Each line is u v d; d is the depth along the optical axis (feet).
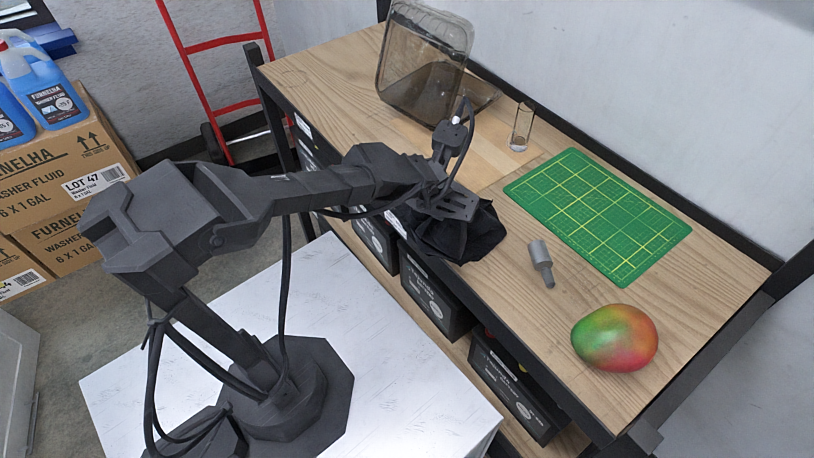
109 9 5.748
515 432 3.277
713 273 2.553
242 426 2.149
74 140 5.180
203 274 6.231
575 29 2.878
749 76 2.216
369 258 4.251
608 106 2.958
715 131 2.478
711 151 2.550
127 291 6.058
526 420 3.180
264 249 6.504
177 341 1.284
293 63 3.925
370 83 3.735
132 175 5.869
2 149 4.861
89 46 5.866
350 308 2.583
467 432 2.161
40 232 5.631
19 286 5.895
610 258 2.606
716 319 2.371
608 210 2.840
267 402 1.717
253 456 2.066
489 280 2.522
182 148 7.560
